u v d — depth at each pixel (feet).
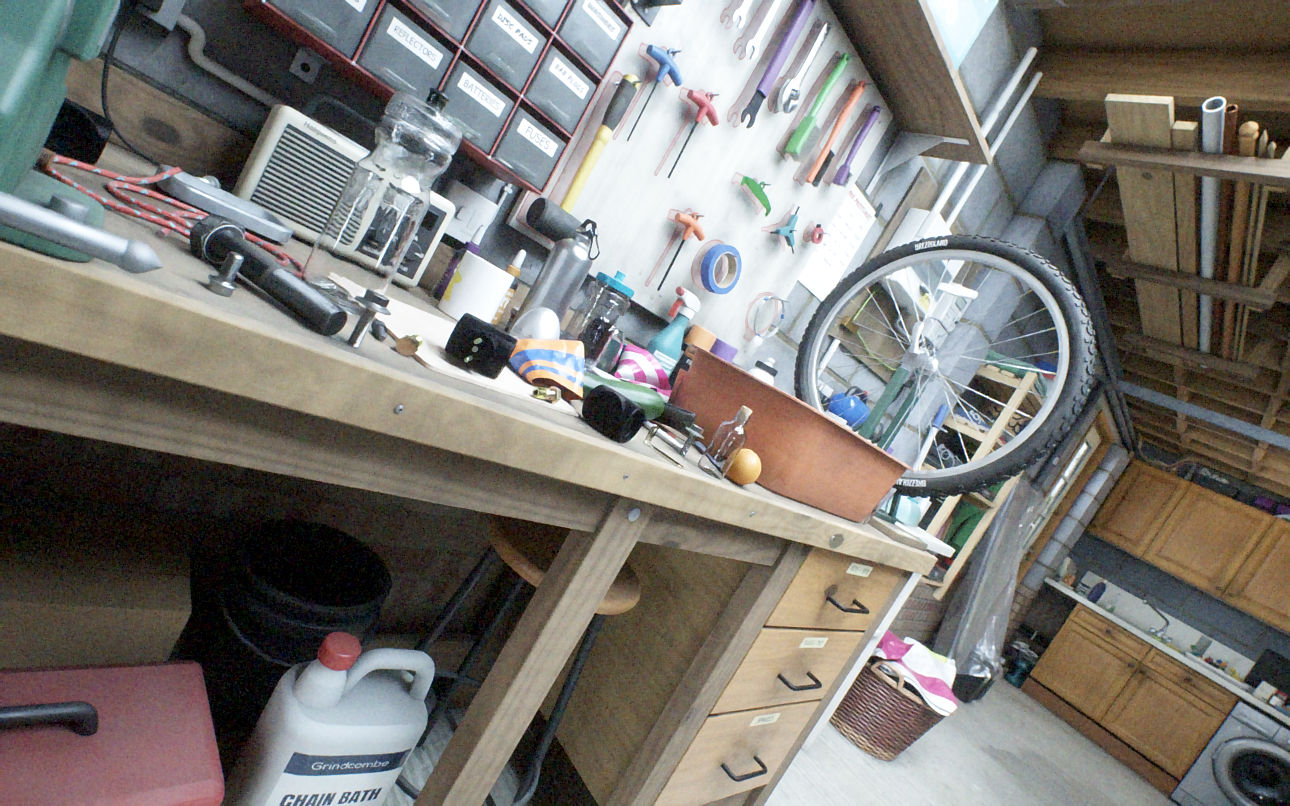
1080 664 15.608
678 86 3.726
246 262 1.525
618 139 3.763
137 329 1.164
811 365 5.359
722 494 2.571
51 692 2.149
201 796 2.111
